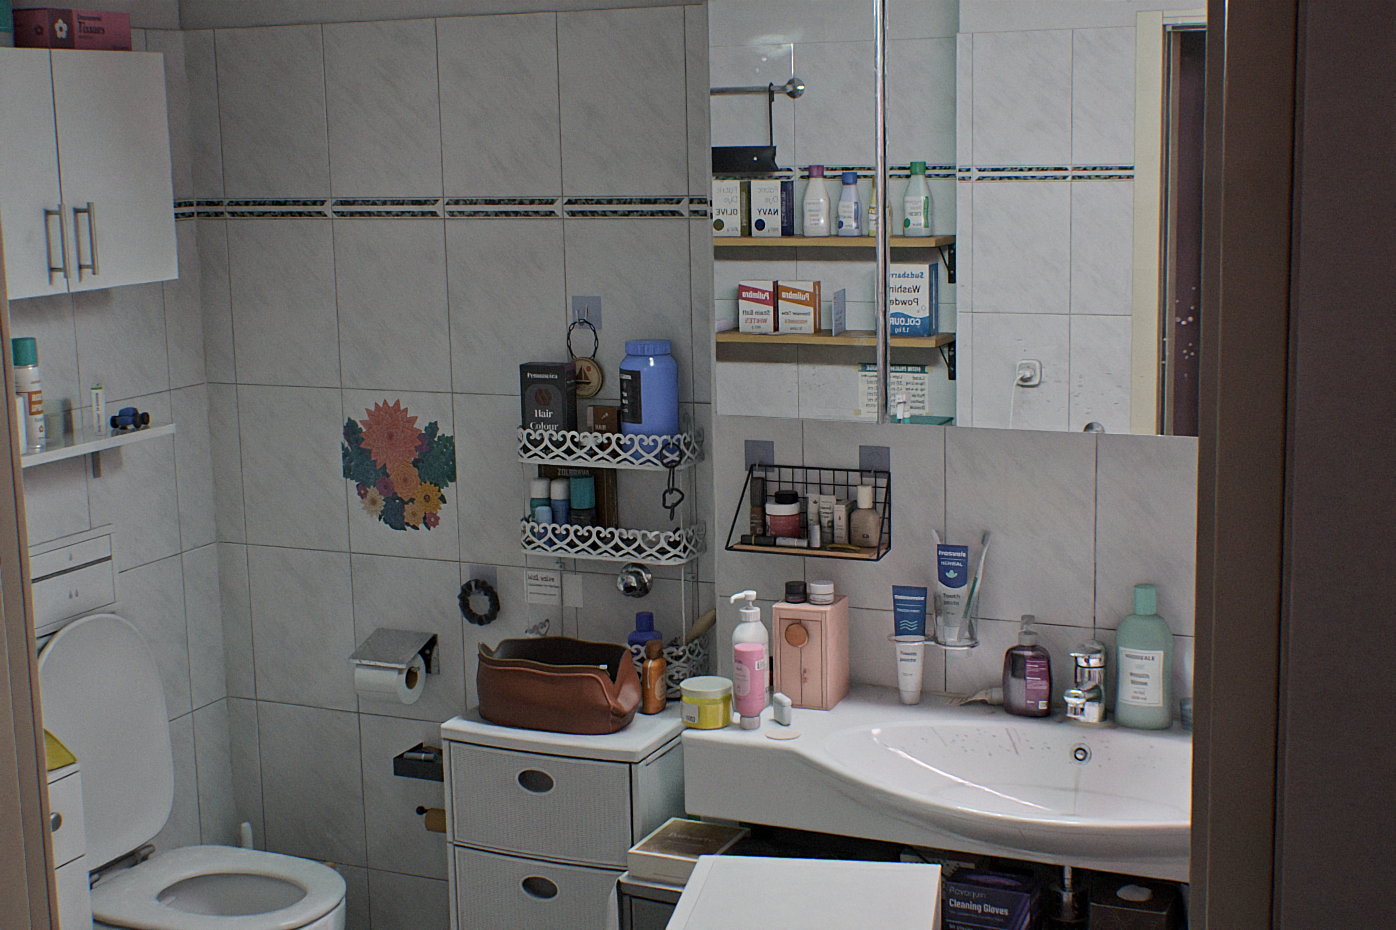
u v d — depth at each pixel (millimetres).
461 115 3651
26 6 3505
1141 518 3152
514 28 3575
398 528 3860
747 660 3144
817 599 3266
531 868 3394
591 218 3575
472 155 3655
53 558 3603
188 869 3718
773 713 3258
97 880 3662
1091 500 3182
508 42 3585
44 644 3614
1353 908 848
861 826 3069
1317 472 824
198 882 3756
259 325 3920
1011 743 3165
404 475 3834
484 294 3693
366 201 3767
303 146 3807
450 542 3816
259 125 3842
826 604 3270
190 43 3878
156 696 3827
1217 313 1019
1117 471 3156
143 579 3853
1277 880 907
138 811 3777
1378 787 835
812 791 3094
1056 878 3089
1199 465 1035
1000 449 3231
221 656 4086
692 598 3609
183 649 3974
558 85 3559
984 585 3281
